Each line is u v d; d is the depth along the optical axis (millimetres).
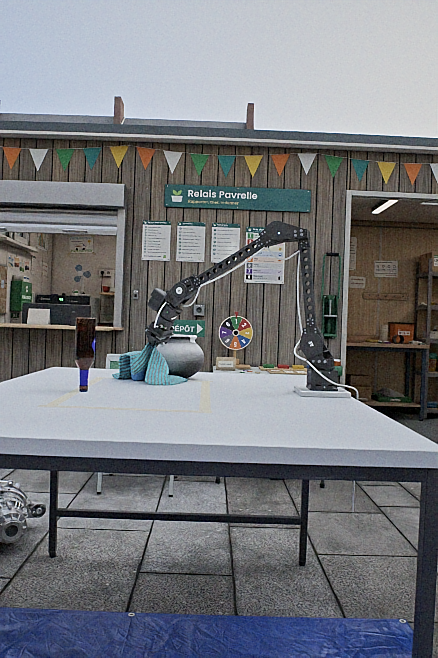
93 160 4387
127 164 4393
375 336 7322
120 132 4276
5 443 1096
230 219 4406
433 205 6274
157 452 1099
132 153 4392
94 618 2058
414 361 7349
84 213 4336
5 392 1706
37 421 1264
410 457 1104
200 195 4389
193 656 1844
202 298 4408
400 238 7336
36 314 4443
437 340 6905
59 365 4399
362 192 4419
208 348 4412
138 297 4402
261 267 4408
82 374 1783
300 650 1899
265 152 4405
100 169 4390
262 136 4290
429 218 7029
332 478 1113
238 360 4251
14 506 2677
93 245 7288
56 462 1107
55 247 7282
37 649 1845
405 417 6972
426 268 7111
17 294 5820
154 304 2092
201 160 4398
